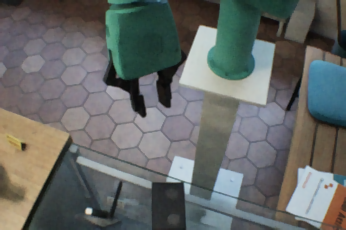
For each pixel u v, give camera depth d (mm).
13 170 809
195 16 2459
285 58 2271
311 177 1323
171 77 565
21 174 804
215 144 1207
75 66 2215
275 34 2384
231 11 745
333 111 1459
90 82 2148
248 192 1791
